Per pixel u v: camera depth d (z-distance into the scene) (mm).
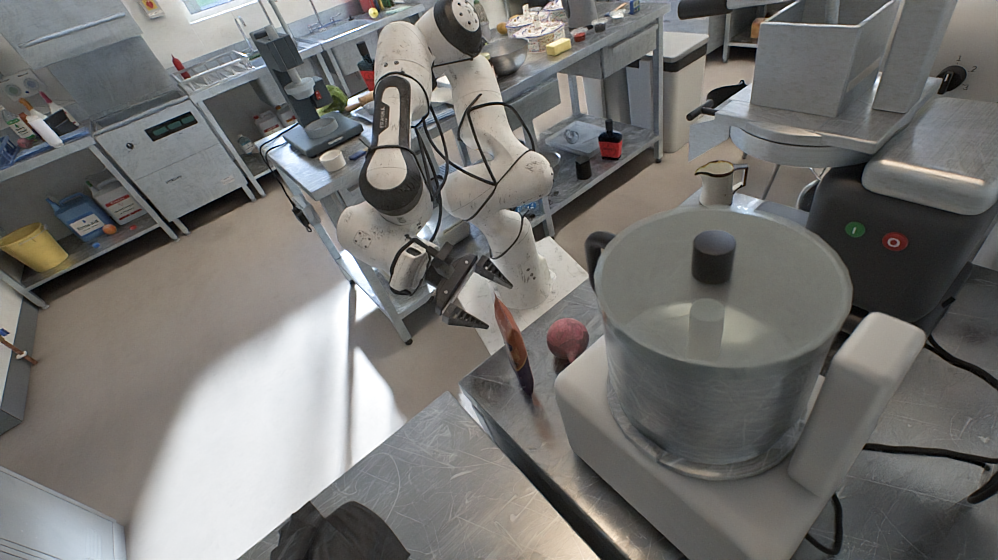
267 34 1688
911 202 546
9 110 3179
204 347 2502
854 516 539
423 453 732
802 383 343
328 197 1626
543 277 1173
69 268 3200
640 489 508
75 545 1503
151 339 2663
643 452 446
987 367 632
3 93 3130
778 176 2521
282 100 3661
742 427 366
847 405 308
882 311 643
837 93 573
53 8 2640
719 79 3588
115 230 3437
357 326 2357
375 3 4074
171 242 3553
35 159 2850
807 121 600
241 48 3843
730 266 358
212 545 1649
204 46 3699
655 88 2573
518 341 651
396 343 2205
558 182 2591
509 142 965
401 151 729
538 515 625
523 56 1946
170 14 3493
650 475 459
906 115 566
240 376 2270
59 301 3241
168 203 3399
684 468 429
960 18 702
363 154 1685
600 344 569
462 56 945
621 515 594
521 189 961
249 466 1865
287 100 1855
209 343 2518
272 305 2653
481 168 970
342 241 791
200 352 2477
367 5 4131
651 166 2874
